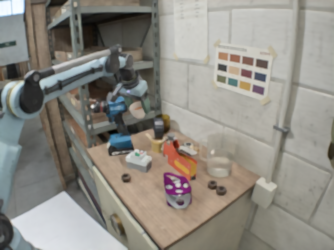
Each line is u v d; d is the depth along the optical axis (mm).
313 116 537
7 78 4325
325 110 502
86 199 1827
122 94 734
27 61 4352
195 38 847
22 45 4309
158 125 893
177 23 909
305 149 579
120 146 901
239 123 781
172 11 917
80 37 819
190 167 719
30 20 1440
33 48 1532
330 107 488
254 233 830
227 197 655
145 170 788
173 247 543
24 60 4454
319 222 565
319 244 570
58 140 1958
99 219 1596
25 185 2119
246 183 712
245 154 789
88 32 1810
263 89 657
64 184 2085
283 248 708
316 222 575
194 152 712
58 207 620
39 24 1528
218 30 745
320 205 558
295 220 648
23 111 327
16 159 328
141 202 649
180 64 975
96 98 1440
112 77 1692
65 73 421
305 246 620
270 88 637
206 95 889
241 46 681
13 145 338
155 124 892
